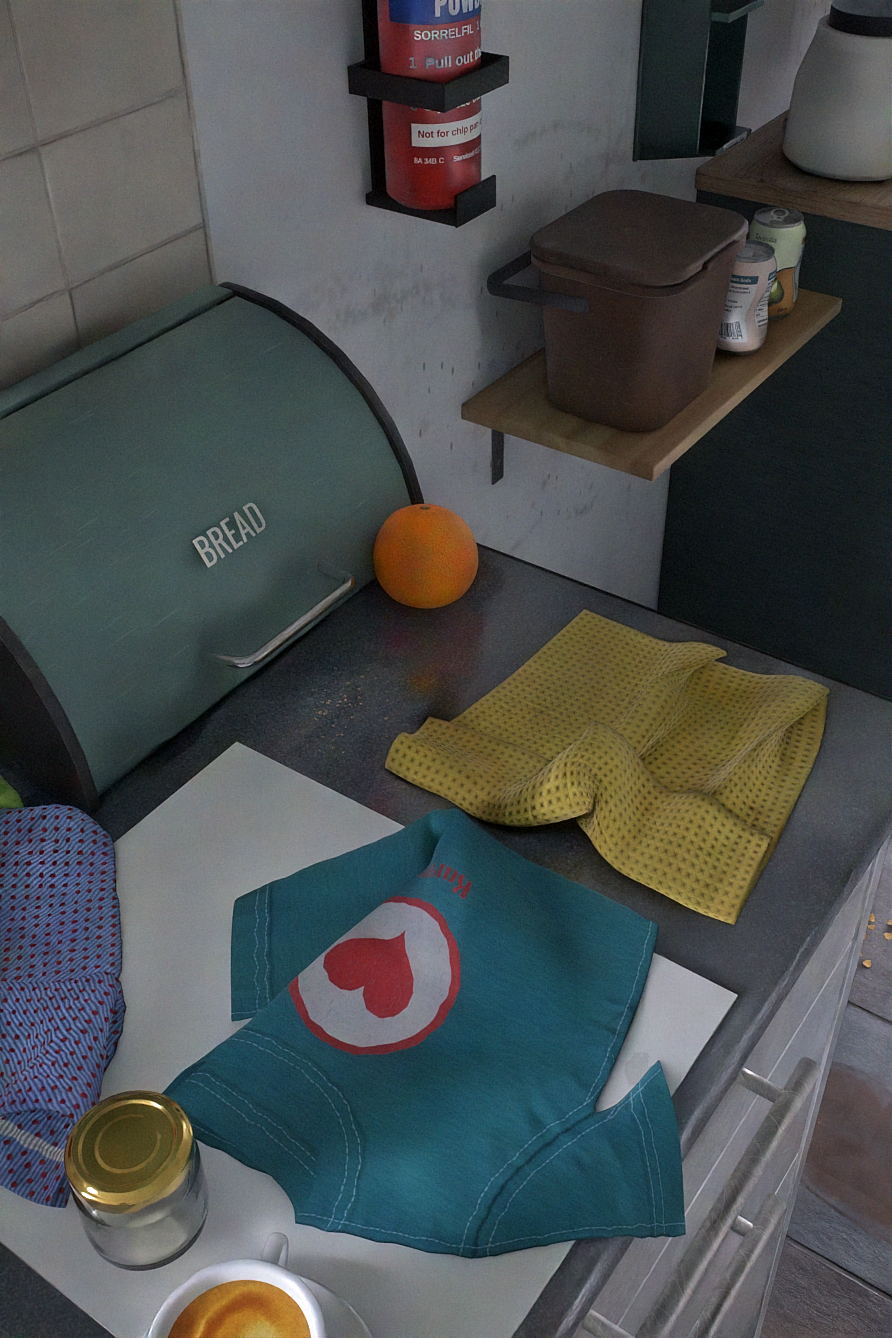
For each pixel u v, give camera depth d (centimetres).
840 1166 164.5
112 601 84.4
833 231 167.7
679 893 78.2
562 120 144.0
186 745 89.6
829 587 195.8
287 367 98.3
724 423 191.5
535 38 134.7
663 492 203.4
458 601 101.2
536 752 88.2
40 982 73.6
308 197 115.6
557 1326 60.3
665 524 207.2
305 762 88.1
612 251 132.7
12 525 82.7
